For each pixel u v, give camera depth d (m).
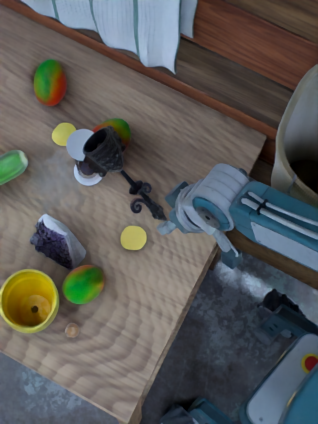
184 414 2.039
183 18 1.130
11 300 1.306
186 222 1.073
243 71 1.309
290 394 1.702
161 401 2.145
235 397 2.151
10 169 1.354
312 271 1.999
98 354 1.329
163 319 1.350
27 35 1.530
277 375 1.715
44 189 1.426
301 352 1.732
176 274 1.376
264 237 0.951
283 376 1.715
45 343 1.334
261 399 1.698
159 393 2.152
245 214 0.941
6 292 1.286
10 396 2.145
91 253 1.387
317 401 1.328
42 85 1.417
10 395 2.146
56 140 1.448
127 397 1.306
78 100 1.485
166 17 1.083
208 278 2.260
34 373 2.166
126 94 1.491
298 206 0.923
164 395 2.150
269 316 2.096
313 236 0.882
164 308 1.356
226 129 1.469
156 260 1.384
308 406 1.325
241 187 0.980
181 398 2.148
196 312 2.227
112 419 2.128
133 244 1.379
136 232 1.387
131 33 1.181
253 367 2.178
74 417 2.128
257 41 1.210
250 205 0.937
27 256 1.384
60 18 1.243
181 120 1.474
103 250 1.389
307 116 1.227
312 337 1.743
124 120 1.402
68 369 1.320
